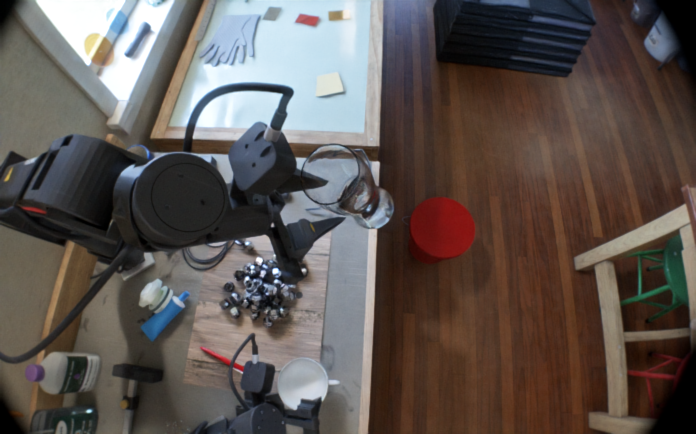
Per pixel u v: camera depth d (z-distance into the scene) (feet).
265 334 2.297
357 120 3.134
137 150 2.634
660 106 6.403
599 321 4.891
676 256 3.724
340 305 2.358
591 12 5.382
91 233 0.797
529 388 4.610
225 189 0.781
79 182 0.759
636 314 4.878
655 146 6.027
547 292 5.119
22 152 1.910
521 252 5.386
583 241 5.394
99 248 1.825
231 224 0.981
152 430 2.086
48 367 1.804
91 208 0.777
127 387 2.197
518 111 6.438
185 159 0.740
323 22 3.665
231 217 0.975
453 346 4.906
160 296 2.282
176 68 3.484
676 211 3.259
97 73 2.954
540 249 5.386
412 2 7.775
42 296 2.117
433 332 4.997
